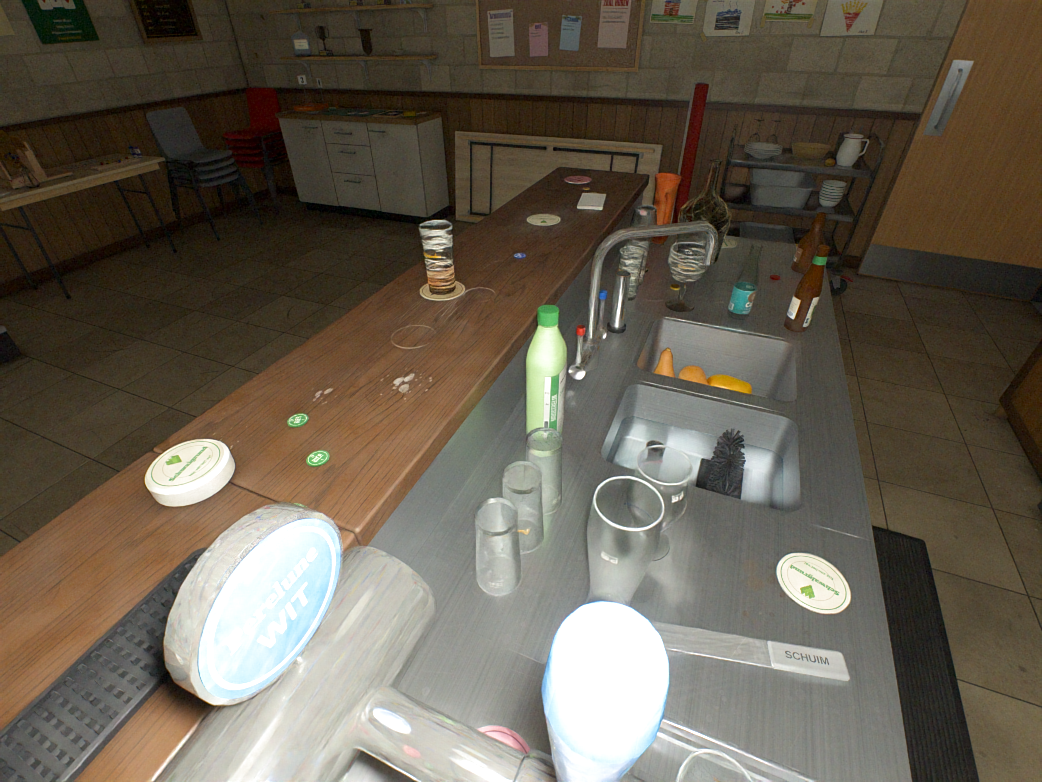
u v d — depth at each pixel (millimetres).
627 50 3518
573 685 130
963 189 3083
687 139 3489
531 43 3734
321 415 719
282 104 4908
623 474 861
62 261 3850
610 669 128
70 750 383
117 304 3422
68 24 3535
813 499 809
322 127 4385
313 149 4554
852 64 3087
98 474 2116
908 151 3105
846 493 818
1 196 3024
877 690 576
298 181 4833
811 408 996
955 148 2995
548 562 724
